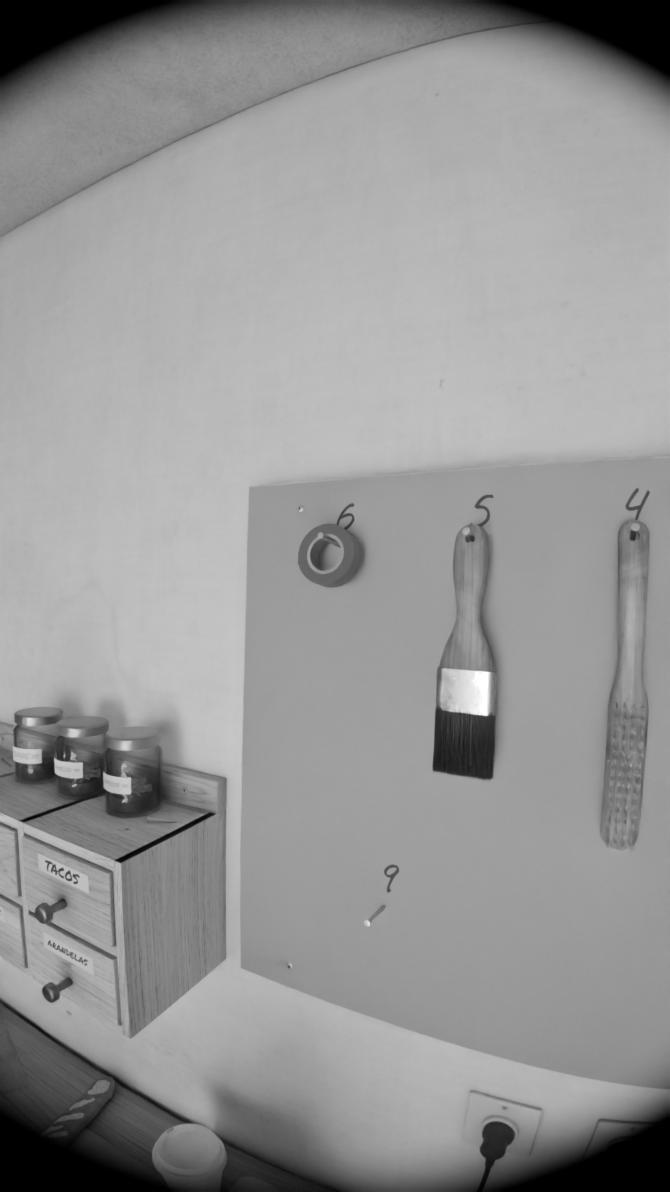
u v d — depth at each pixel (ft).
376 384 1.880
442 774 1.659
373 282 1.888
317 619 1.863
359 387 1.909
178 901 1.892
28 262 2.854
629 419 1.519
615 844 1.310
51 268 2.747
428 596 1.686
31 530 2.742
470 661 1.512
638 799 1.268
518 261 1.659
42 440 2.717
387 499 1.752
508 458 1.676
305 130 2.029
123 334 2.460
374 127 1.890
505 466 1.587
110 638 2.458
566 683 1.503
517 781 1.558
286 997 2.019
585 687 1.480
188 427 2.263
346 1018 1.901
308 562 1.746
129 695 2.400
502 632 1.584
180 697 2.264
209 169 2.253
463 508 1.640
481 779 1.606
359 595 1.792
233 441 2.156
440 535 1.671
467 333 1.736
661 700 1.392
